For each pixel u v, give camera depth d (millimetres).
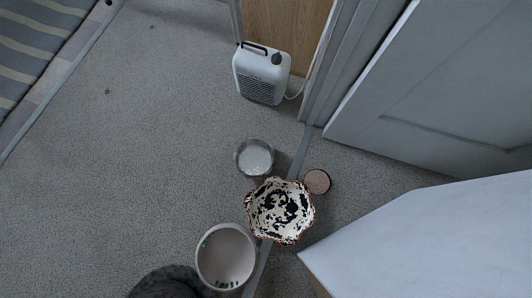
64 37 983
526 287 186
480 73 387
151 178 800
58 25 1009
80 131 860
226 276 692
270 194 763
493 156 583
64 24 1007
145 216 762
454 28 320
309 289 688
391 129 622
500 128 496
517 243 243
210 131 850
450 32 327
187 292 615
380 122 607
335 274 403
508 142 531
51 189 796
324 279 405
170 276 683
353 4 380
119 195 785
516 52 335
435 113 520
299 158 809
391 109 559
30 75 927
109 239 742
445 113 509
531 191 340
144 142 842
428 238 358
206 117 868
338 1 379
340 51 468
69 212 770
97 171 812
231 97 892
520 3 279
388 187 775
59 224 759
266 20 712
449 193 527
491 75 383
